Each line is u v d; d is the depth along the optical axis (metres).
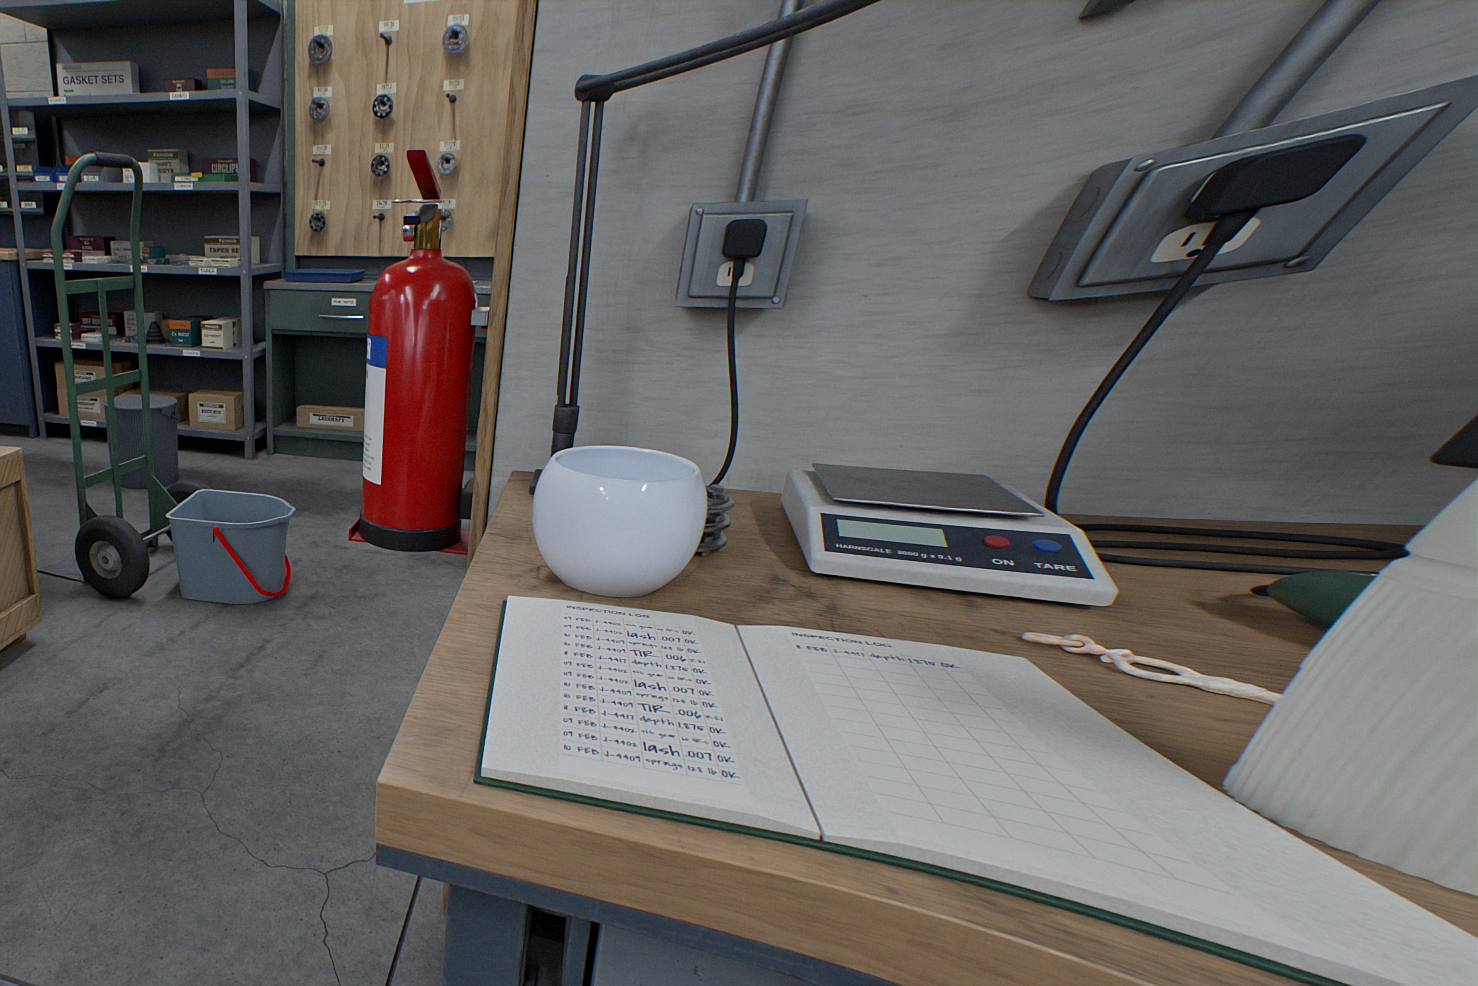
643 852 0.449
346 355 4.192
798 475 0.913
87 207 4.407
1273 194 0.788
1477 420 0.738
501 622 0.678
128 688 2.072
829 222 0.928
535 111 0.983
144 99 3.669
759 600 0.727
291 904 1.426
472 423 4.094
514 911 0.538
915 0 0.863
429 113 3.685
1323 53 0.818
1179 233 0.821
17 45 4.276
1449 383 0.878
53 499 3.476
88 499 3.478
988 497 0.808
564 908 0.478
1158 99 0.851
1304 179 0.784
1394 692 0.468
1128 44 0.846
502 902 0.539
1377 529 0.883
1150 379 0.904
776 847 0.444
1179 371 0.899
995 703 0.559
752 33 0.724
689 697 0.558
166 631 2.358
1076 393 0.919
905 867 0.434
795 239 0.896
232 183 3.659
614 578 0.708
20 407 4.371
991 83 0.866
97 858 1.528
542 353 1.066
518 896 0.486
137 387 4.661
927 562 0.744
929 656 0.614
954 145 0.883
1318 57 0.819
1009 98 0.866
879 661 0.606
